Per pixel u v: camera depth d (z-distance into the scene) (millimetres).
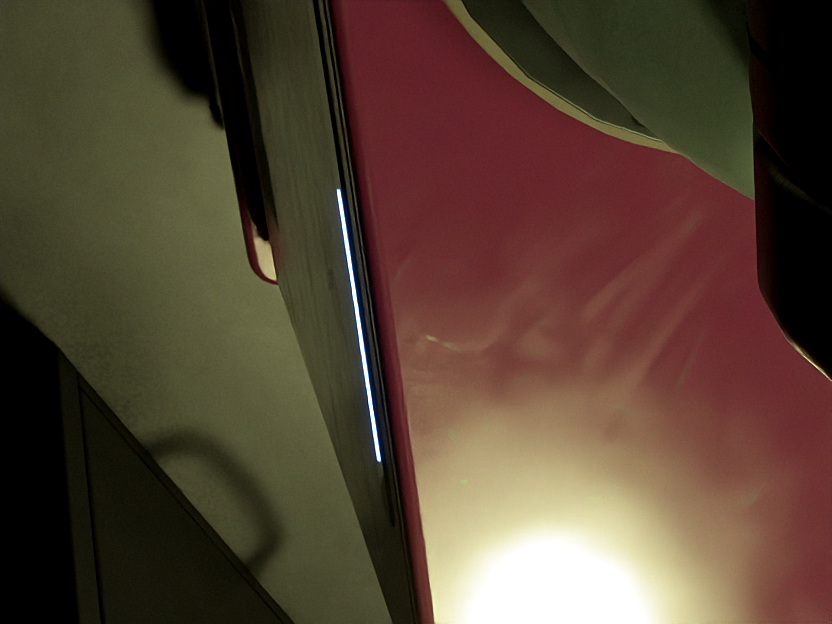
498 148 496
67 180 1127
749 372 546
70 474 1050
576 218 511
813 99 272
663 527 572
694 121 374
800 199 287
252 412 1234
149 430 1230
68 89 1095
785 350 544
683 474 562
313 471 1266
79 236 1148
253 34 761
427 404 536
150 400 1218
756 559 584
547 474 555
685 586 585
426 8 472
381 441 589
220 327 1197
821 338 293
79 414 1139
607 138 499
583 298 525
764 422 557
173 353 1202
